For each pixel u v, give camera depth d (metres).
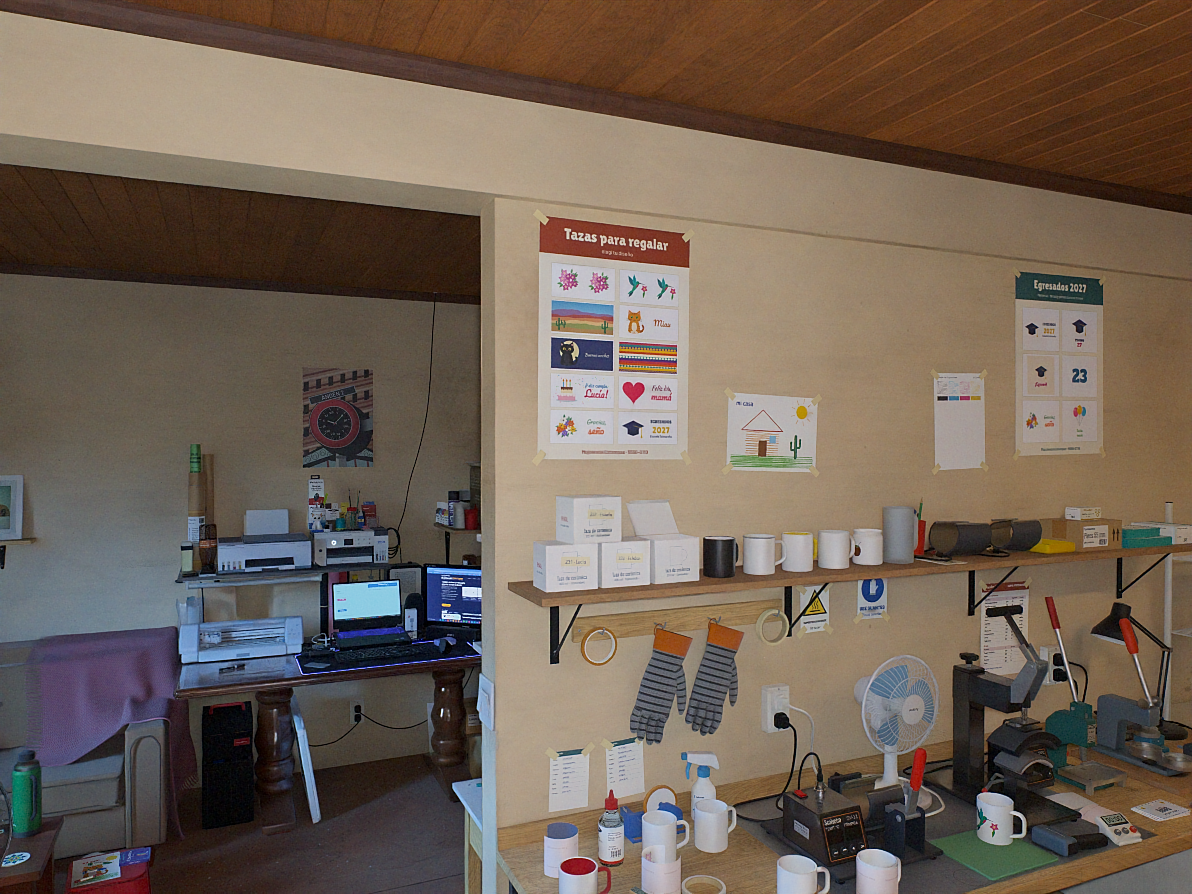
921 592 2.590
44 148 1.683
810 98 2.136
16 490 4.140
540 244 2.071
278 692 4.170
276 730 4.167
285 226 3.420
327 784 4.541
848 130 2.357
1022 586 2.764
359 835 3.957
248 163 1.775
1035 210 2.726
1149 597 3.030
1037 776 2.204
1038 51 1.877
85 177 2.779
